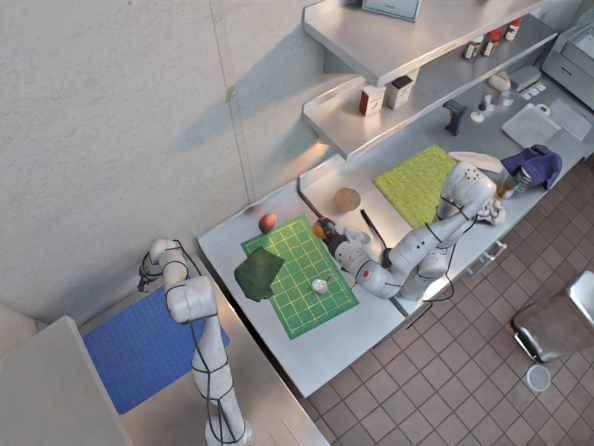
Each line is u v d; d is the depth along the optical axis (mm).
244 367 1346
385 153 1813
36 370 691
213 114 1074
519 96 2028
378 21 1006
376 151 1819
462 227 995
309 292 1482
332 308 1450
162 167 1101
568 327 1806
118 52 756
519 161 1792
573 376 2101
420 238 878
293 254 1560
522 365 2157
